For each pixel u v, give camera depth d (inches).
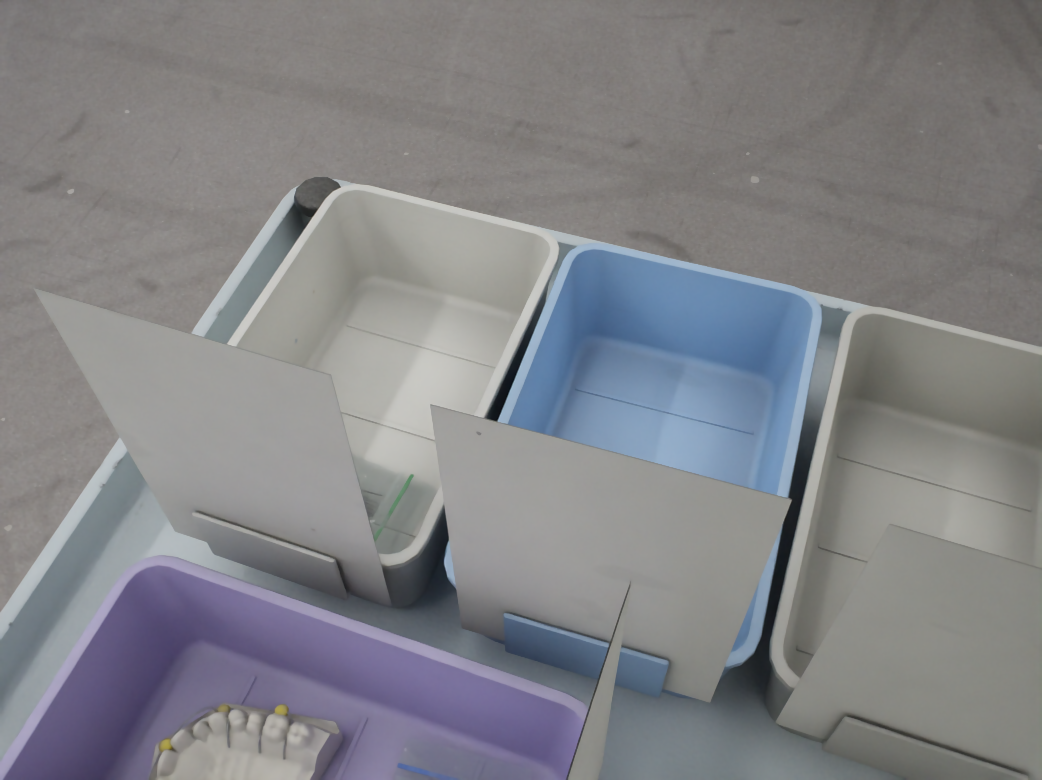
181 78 77.99
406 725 15.63
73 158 72.65
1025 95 76.53
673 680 14.51
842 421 18.94
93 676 14.31
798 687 13.39
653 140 73.55
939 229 68.20
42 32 81.60
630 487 10.79
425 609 16.88
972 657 11.27
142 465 14.73
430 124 74.67
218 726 14.64
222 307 19.51
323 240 19.18
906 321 17.46
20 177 71.51
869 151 72.81
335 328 20.24
